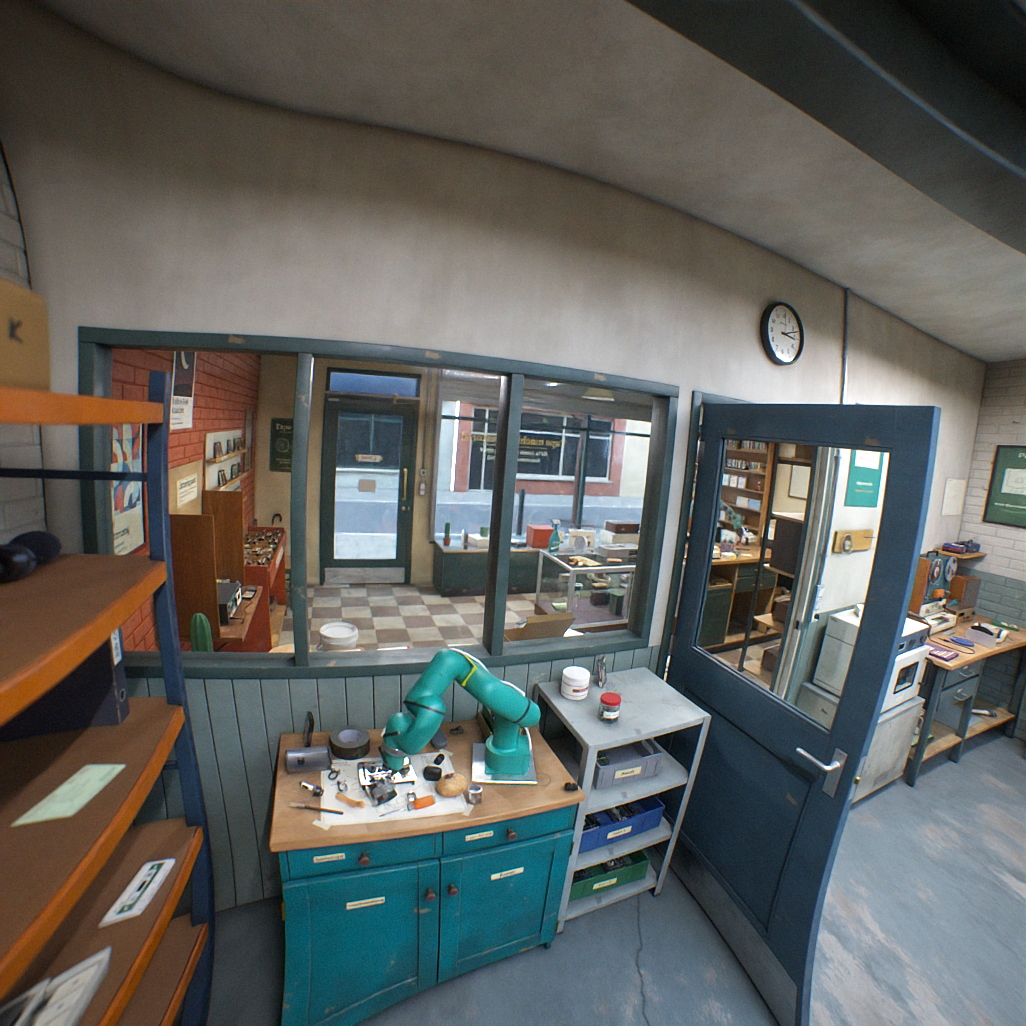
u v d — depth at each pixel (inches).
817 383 87.04
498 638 68.00
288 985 42.15
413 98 46.03
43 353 23.45
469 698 68.06
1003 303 79.99
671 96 42.32
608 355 68.33
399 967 47.48
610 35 35.46
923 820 82.83
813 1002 54.04
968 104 37.14
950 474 119.02
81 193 41.50
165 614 37.88
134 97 42.01
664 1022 50.31
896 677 82.78
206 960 43.33
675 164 55.95
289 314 52.02
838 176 50.62
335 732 56.83
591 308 66.28
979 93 37.39
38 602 25.69
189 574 82.18
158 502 36.60
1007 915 68.90
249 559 133.33
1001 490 117.12
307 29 36.71
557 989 52.42
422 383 216.15
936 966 60.39
